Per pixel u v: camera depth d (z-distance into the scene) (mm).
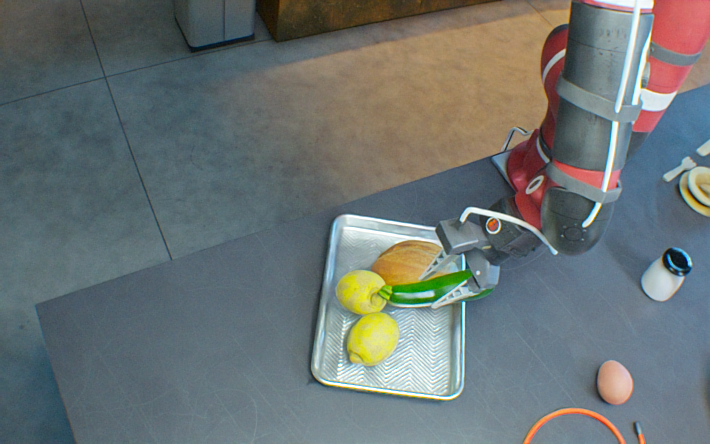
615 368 1060
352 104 2699
